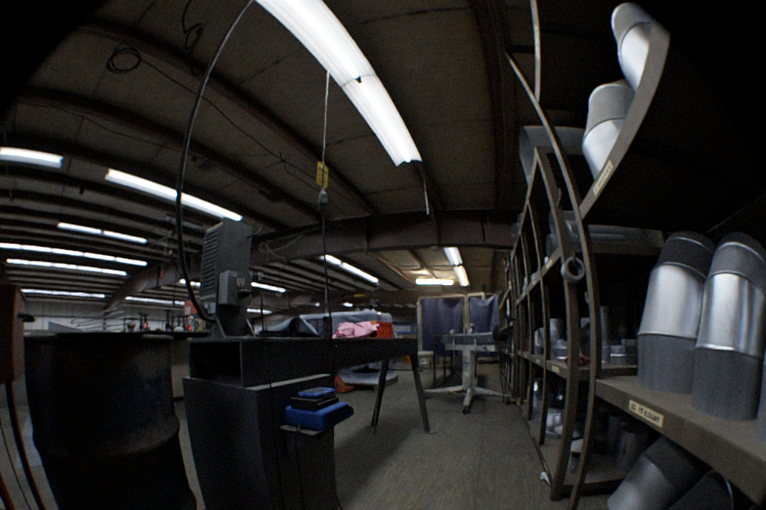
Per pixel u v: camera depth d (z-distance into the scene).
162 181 2.422
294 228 4.570
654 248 0.774
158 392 0.575
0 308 0.102
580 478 0.716
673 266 0.383
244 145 2.198
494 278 7.771
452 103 1.547
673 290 0.385
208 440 0.785
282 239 4.776
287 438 0.754
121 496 0.380
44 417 0.267
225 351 0.977
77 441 0.320
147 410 0.518
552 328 1.734
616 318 1.592
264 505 0.677
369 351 1.474
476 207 3.409
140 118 1.303
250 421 0.683
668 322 0.398
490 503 1.128
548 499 1.029
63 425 0.299
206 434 0.788
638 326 1.235
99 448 0.362
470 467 1.580
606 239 0.943
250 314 23.440
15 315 0.138
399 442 2.150
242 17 0.628
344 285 11.864
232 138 2.045
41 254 3.615
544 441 1.584
